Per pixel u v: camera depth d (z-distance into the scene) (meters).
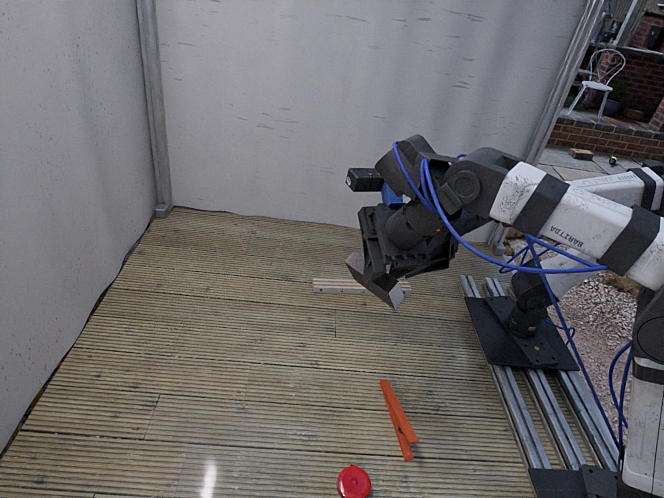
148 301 0.888
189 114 1.045
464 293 1.044
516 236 2.895
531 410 0.802
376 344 0.883
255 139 1.086
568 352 0.892
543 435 0.760
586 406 0.790
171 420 0.684
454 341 0.922
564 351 0.893
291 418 0.718
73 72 0.682
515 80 1.011
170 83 1.007
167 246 1.045
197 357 0.791
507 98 1.036
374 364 0.839
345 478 0.634
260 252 1.080
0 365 0.589
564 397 0.828
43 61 0.611
